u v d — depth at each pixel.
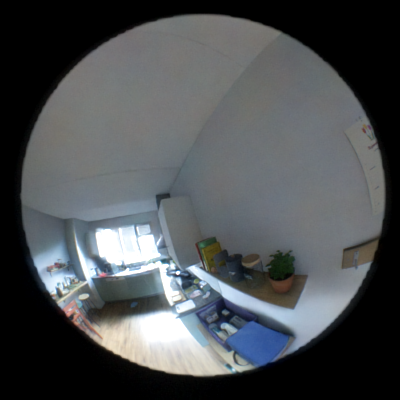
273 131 0.328
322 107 0.113
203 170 0.855
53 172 0.291
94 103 0.215
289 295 0.185
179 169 1.321
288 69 0.120
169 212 0.992
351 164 0.090
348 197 0.115
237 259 0.472
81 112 0.196
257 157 0.430
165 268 1.877
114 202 1.550
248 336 0.183
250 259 0.395
